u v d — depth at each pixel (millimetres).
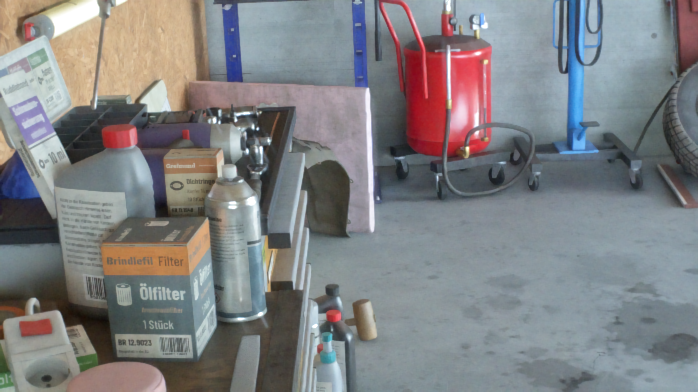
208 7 5136
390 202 4741
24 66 1816
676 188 4708
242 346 1177
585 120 5291
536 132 5309
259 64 5215
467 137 4670
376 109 5277
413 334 3346
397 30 5165
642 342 3215
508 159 4872
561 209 4539
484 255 4023
